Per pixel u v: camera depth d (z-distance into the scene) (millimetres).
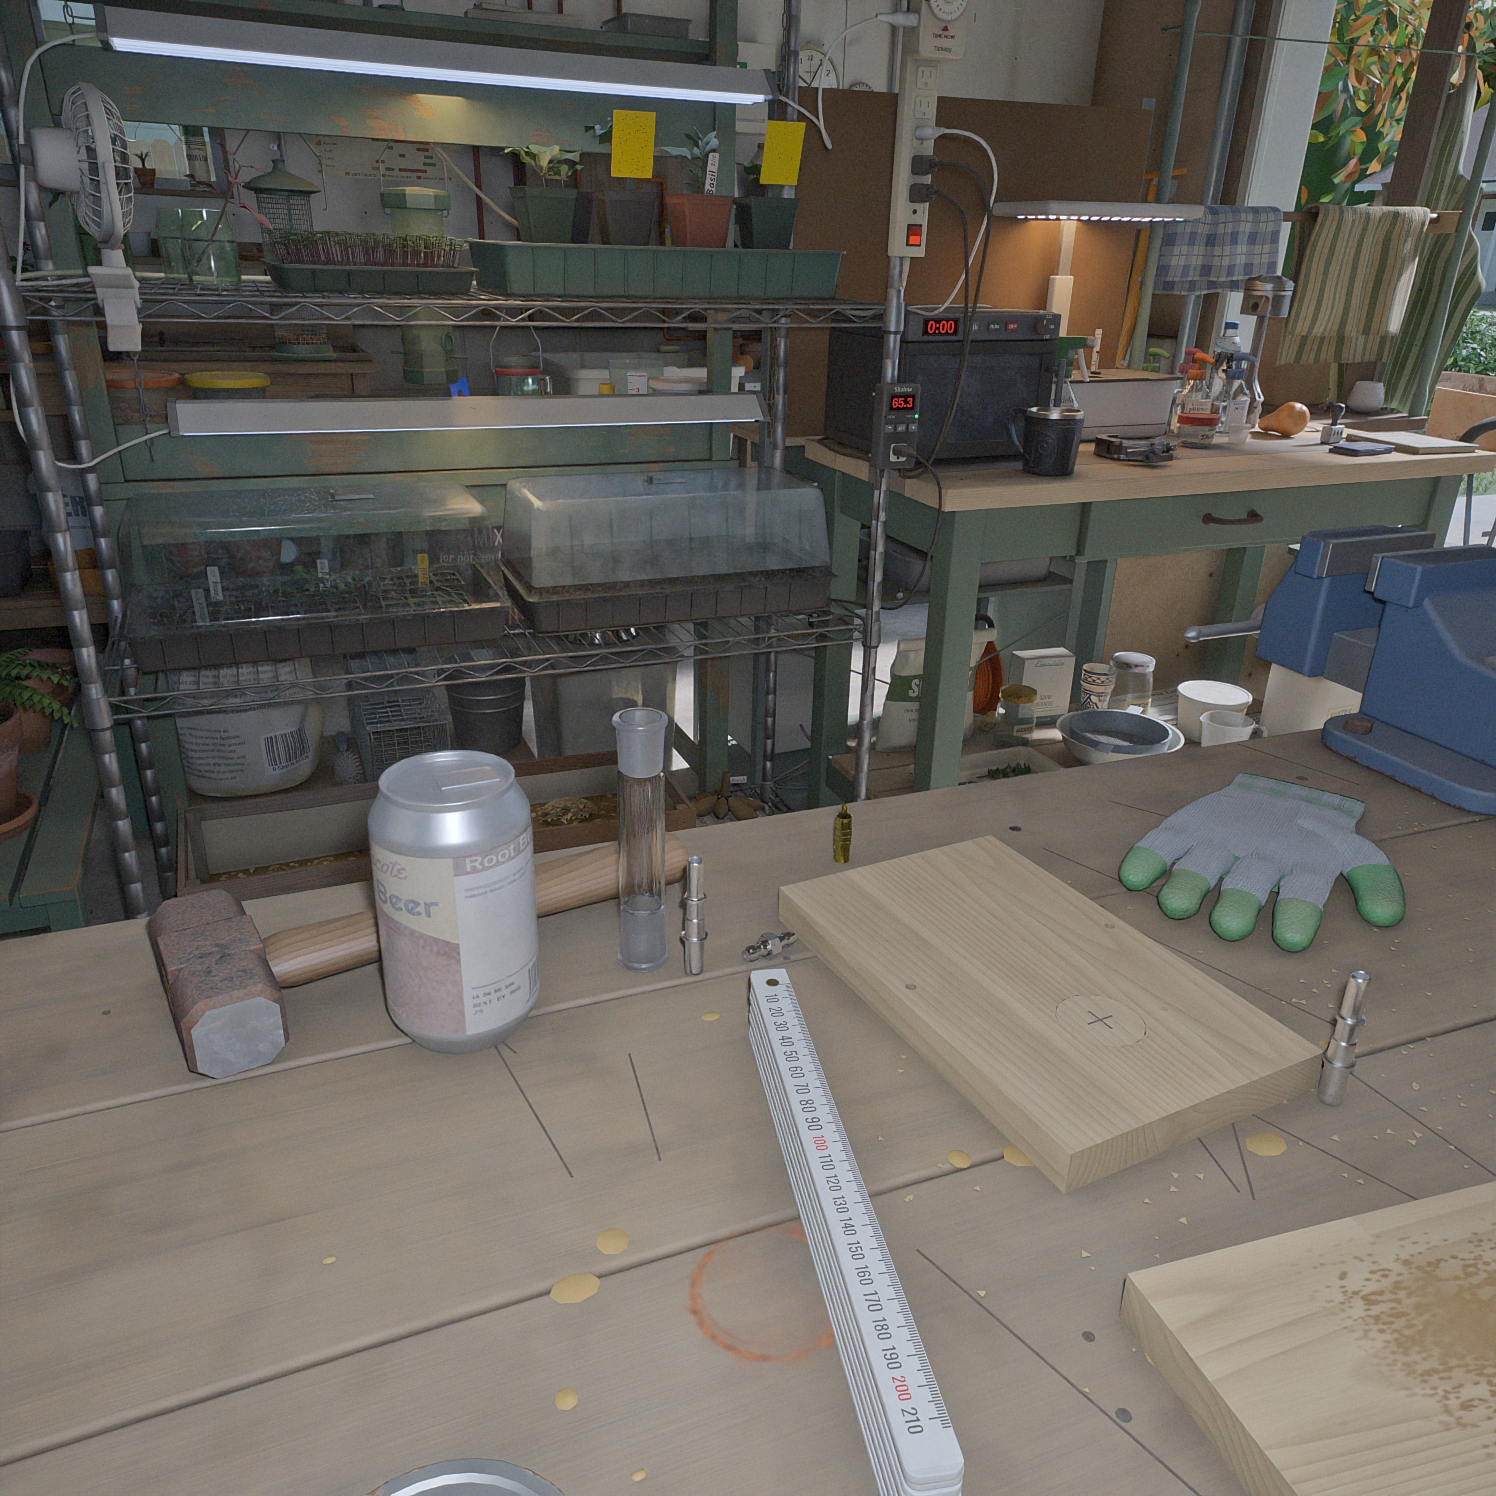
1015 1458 354
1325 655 927
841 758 2490
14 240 3636
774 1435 358
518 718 2618
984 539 1986
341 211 3920
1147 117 2388
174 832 2185
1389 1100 507
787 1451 354
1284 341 2855
